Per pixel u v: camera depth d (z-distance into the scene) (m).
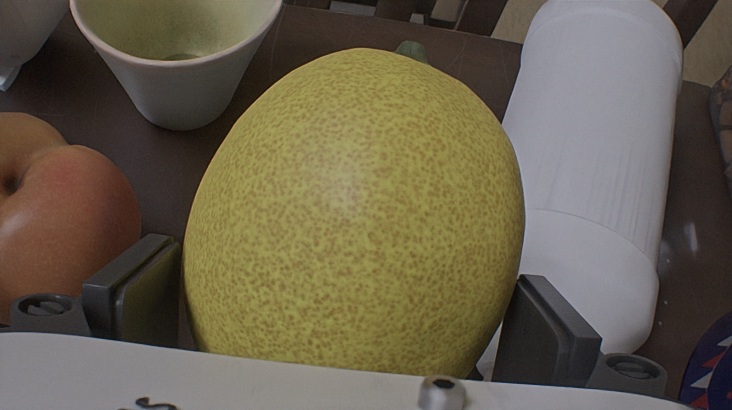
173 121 0.282
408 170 0.108
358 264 0.106
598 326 0.206
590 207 0.218
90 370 0.059
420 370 0.116
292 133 0.113
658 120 0.250
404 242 0.106
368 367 0.111
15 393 0.051
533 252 0.209
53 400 0.051
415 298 0.108
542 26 0.299
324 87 0.117
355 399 0.061
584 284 0.203
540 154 0.238
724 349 0.264
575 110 0.245
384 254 0.106
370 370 0.111
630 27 0.270
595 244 0.207
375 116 0.112
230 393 0.058
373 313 0.107
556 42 0.279
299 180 0.109
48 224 0.187
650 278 0.215
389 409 0.059
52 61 0.300
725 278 0.322
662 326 0.299
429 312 0.110
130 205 0.218
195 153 0.292
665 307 0.305
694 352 0.291
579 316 0.110
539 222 0.215
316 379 0.066
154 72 0.225
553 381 0.102
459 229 0.111
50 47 0.303
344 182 0.107
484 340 0.123
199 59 0.222
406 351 0.112
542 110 0.254
